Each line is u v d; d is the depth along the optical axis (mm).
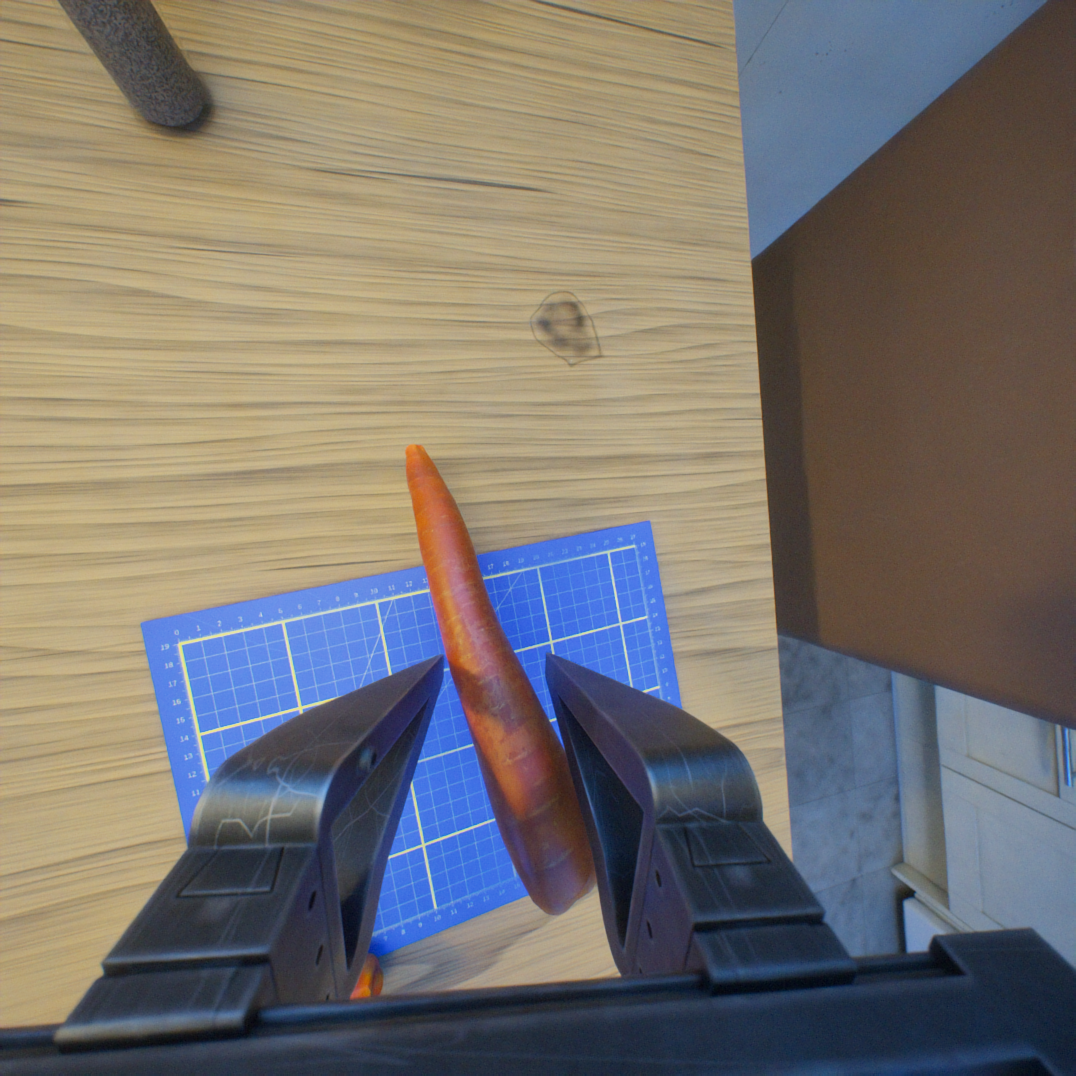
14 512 178
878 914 1238
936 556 256
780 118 492
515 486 232
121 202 189
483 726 113
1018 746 947
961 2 388
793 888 52
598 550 240
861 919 1222
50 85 183
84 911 183
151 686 189
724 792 61
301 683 202
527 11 236
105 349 187
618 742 73
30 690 179
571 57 242
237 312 199
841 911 1205
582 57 244
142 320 190
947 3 388
